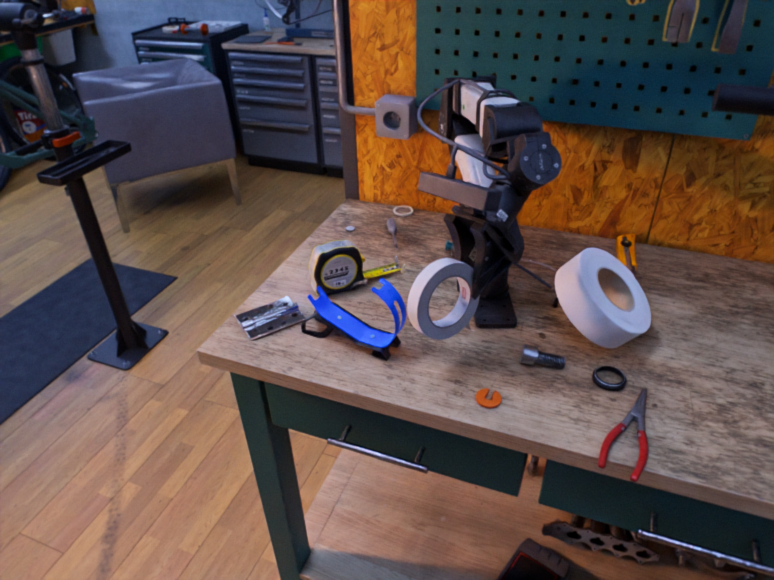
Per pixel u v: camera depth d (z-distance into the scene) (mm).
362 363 905
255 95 3566
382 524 1423
